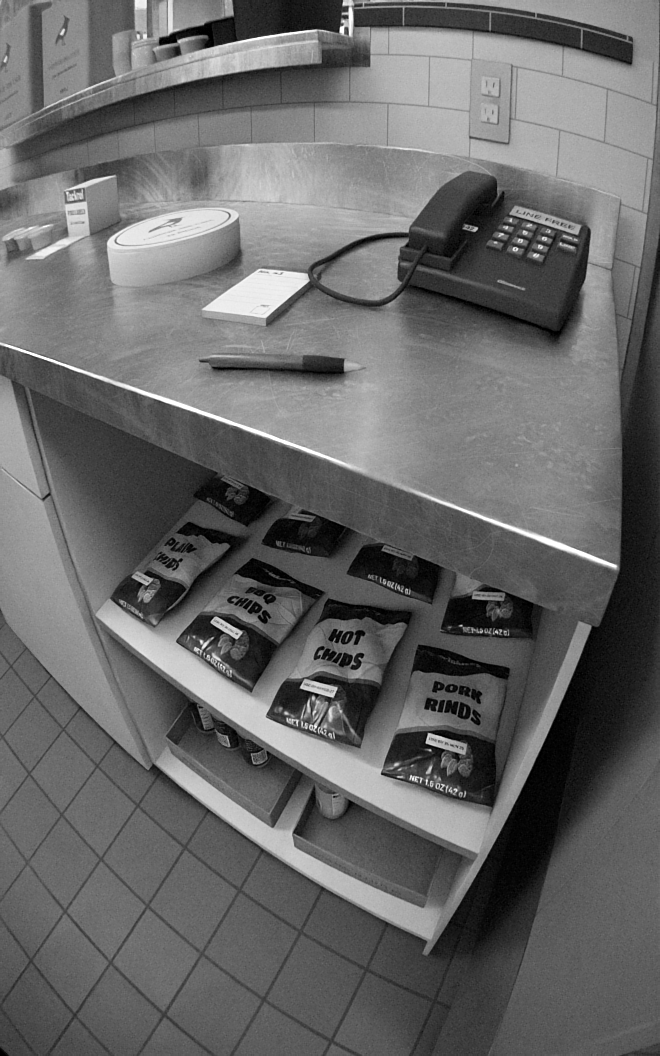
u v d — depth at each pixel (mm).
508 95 655
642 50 509
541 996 304
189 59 738
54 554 683
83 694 982
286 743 615
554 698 350
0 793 949
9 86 1019
